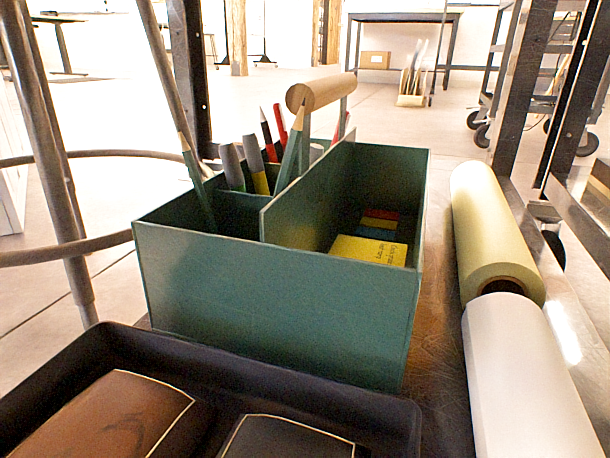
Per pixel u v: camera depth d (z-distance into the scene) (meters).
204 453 0.204
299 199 0.285
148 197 1.227
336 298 0.226
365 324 0.227
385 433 0.213
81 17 6.727
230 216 0.347
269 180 0.430
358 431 0.217
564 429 0.165
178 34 0.793
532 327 0.226
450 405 0.238
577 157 1.838
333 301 0.227
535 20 0.582
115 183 1.342
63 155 0.737
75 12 6.614
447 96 4.191
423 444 0.214
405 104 3.353
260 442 0.182
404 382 0.254
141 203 1.180
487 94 2.342
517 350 0.209
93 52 6.943
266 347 0.261
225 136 2.079
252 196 0.331
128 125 2.294
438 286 0.359
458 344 0.288
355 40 5.536
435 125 2.538
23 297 0.734
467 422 0.228
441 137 2.189
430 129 2.405
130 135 2.046
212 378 0.241
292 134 0.243
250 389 0.234
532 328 0.225
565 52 1.670
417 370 0.264
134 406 0.198
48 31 7.051
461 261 0.331
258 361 0.222
